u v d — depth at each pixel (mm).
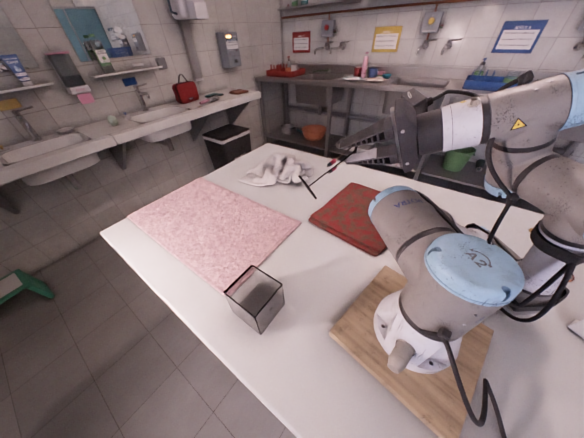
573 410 290
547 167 256
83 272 1592
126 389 1035
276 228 598
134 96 1704
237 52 2147
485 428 284
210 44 2021
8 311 1374
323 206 650
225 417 943
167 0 1544
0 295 1249
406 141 313
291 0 2297
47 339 1230
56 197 1552
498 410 284
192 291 466
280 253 535
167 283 484
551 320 382
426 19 1811
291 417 304
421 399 299
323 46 2458
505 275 213
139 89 1713
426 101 330
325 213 620
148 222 646
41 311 1366
